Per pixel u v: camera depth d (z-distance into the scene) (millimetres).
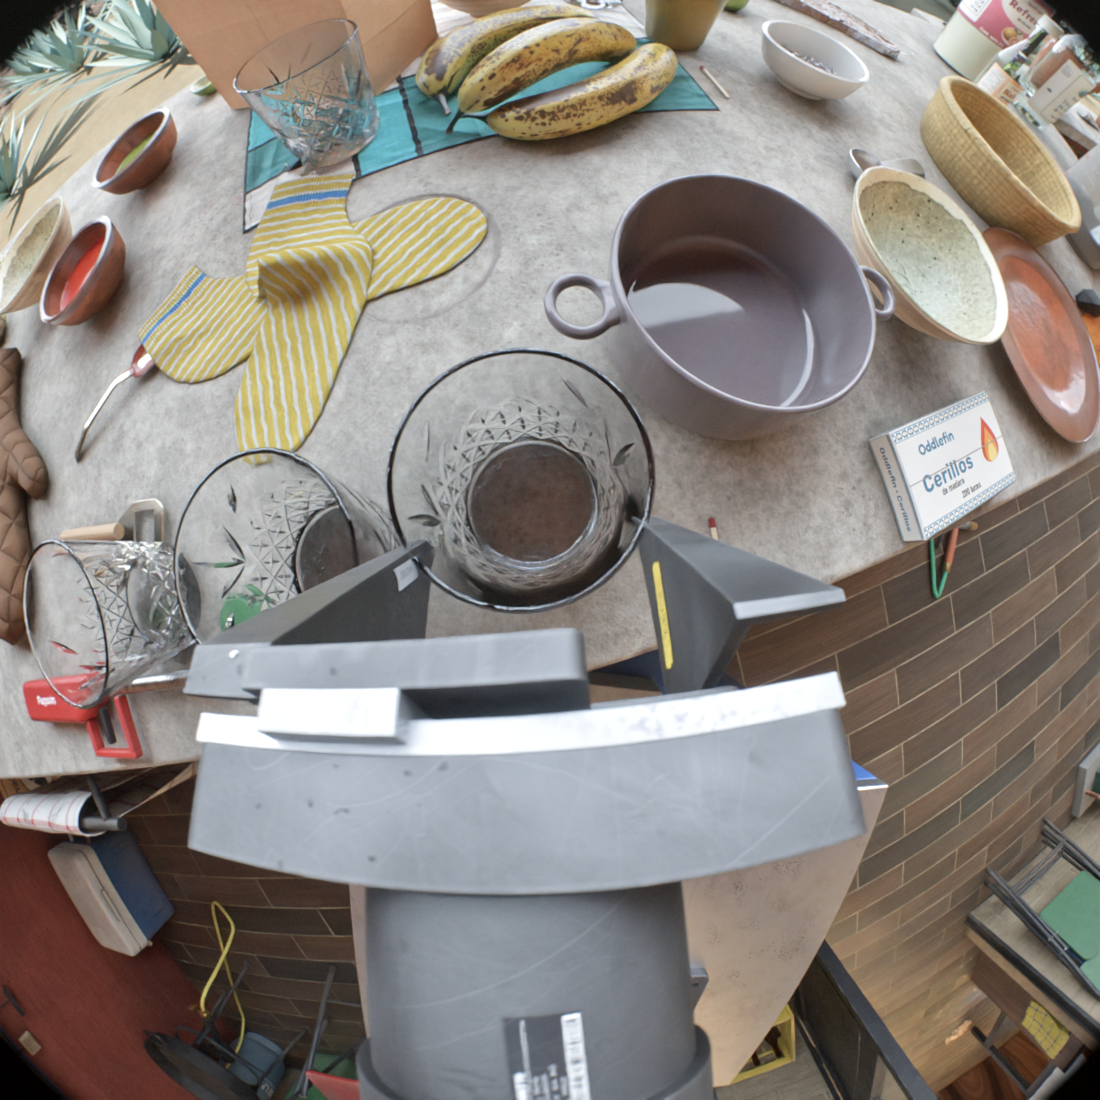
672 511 233
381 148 235
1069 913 659
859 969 1109
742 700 57
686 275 215
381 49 201
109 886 880
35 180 1184
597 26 175
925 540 212
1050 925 686
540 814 51
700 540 111
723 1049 271
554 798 52
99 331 236
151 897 1043
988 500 232
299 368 232
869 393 233
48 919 653
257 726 55
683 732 55
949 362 233
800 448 233
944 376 233
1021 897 882
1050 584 1124
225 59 173
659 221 191
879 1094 428
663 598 121
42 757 232
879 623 1127
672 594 110
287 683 59
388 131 236
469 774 54
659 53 200
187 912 1121
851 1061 590
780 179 235
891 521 232
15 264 195
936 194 181
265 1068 932
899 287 178
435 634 233
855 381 163
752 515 233
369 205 236
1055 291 216
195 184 238
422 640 61
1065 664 1120
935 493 210
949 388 233
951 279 208
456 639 61
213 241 236
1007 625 1124
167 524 234
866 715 1124
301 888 1123
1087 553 1124
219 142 238
